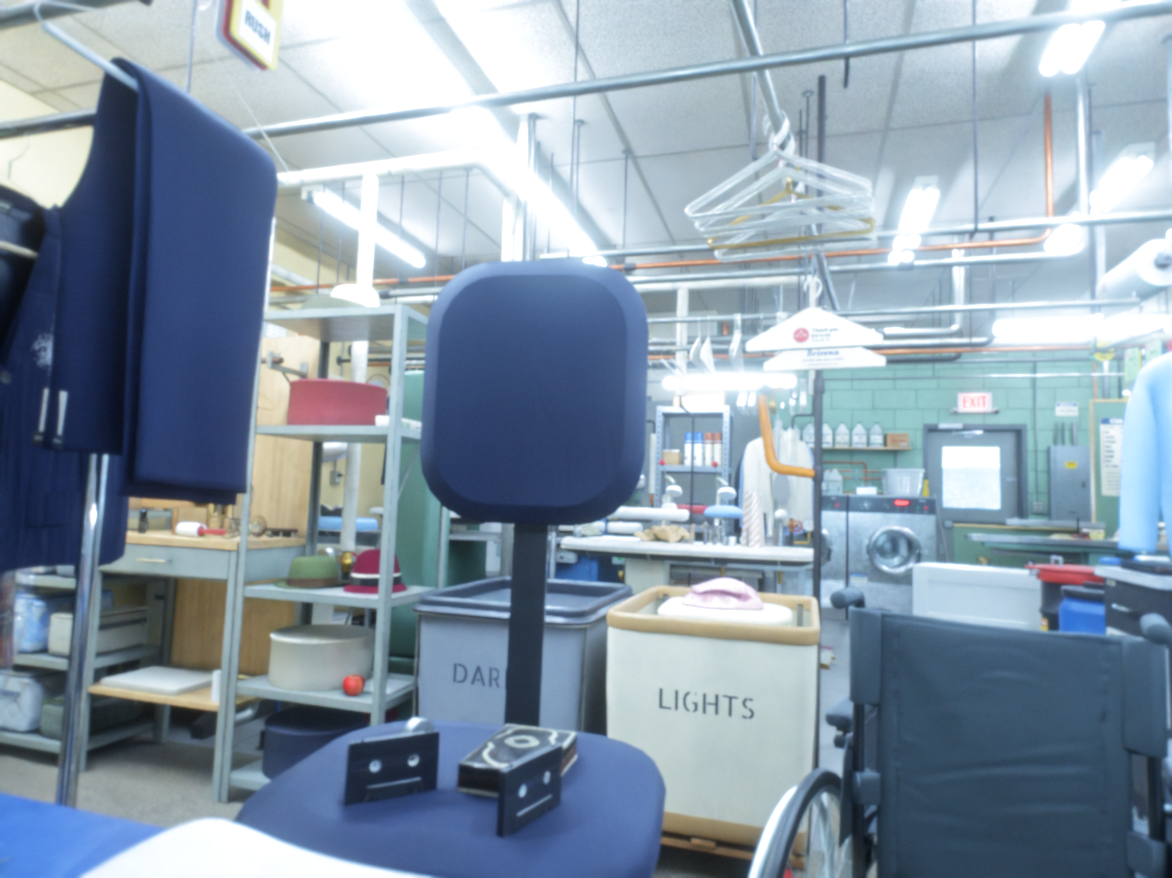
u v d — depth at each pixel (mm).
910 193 3990
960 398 7886
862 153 3604
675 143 3572
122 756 2899
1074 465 7464
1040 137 3390
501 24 2724
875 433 7975
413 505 3023
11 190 1167
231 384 989
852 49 1294
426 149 3728
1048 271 5226
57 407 842
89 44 2942
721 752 2062
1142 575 2554
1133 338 2752
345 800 762
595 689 2420
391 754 787
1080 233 2845
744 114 3286
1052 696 1161
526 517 1112
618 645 2165
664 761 2106
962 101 3119
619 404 1091
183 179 910
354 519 3017
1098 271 3271
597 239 4918
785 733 2009
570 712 2228
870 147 3542
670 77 1393
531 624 1134
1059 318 5324
